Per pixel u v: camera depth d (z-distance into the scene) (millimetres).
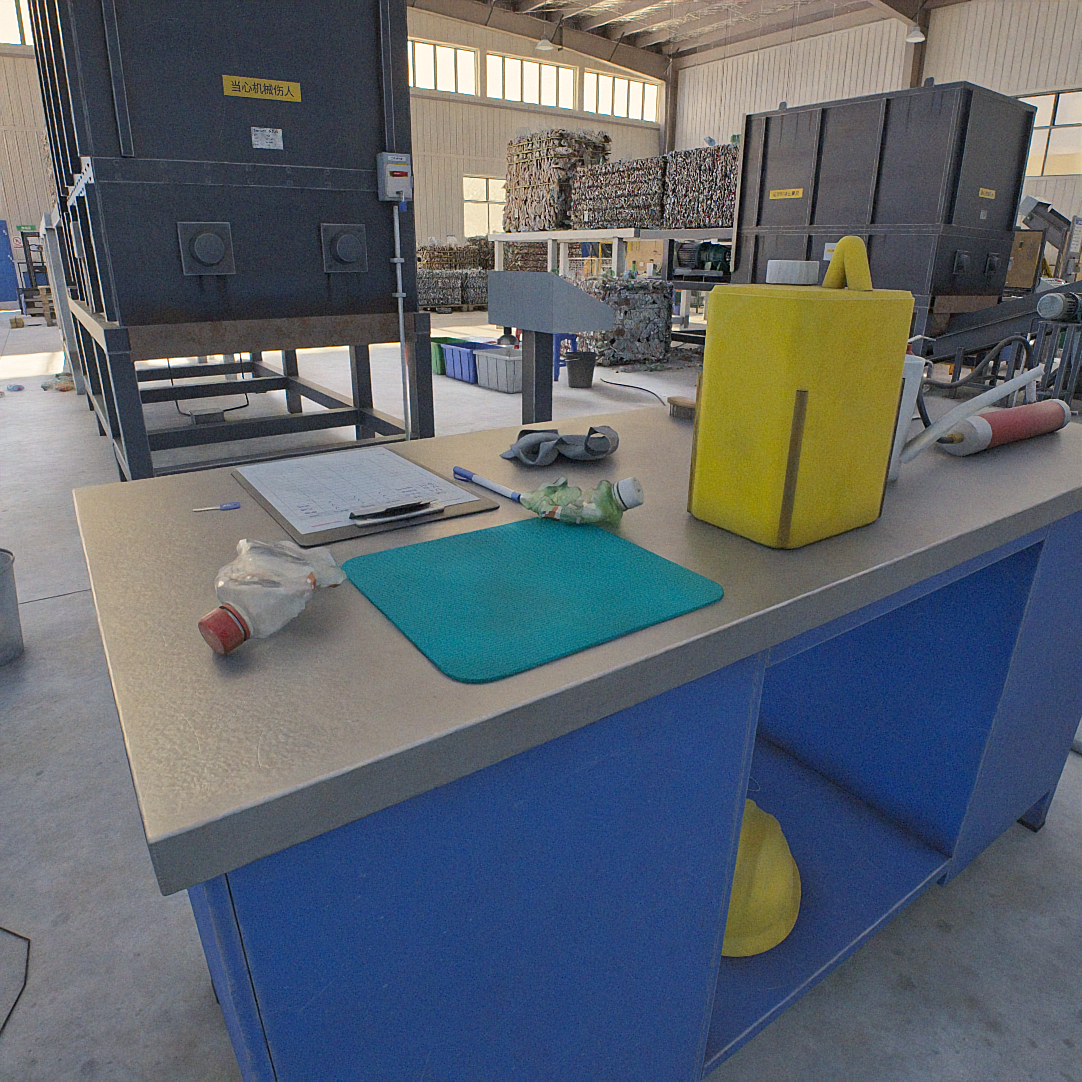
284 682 486
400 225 3235
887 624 1213
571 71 24002
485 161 23109
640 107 25961
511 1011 600
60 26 2339
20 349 9582
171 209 2710
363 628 558
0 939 1218
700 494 781
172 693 471
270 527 763
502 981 580
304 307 3109
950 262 6231
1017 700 1124
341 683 486
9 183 16477
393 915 487
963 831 1176
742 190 7587
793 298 637
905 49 18576
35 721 1823
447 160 22399
